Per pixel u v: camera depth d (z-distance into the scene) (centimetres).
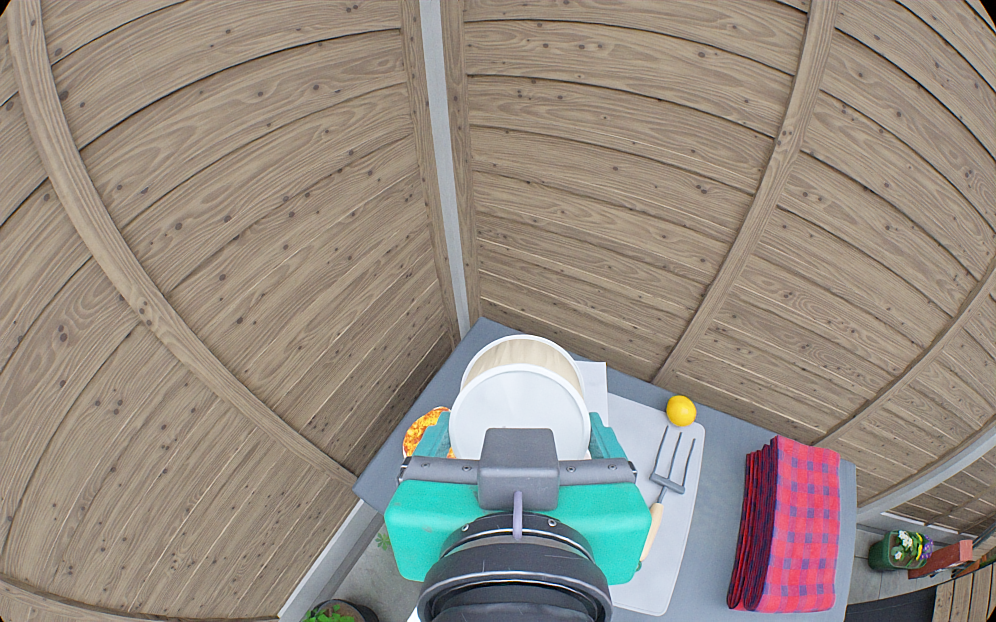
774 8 20.2
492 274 87.3
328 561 75.7
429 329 92.9
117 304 21.0
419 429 56.6
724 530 44.0
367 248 59.2
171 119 20.2
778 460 41.8
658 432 59.4
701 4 26.0
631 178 51.7
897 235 26.3
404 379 89.5
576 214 62.6
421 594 8.1
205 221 29.5
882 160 22.4
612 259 65.6
